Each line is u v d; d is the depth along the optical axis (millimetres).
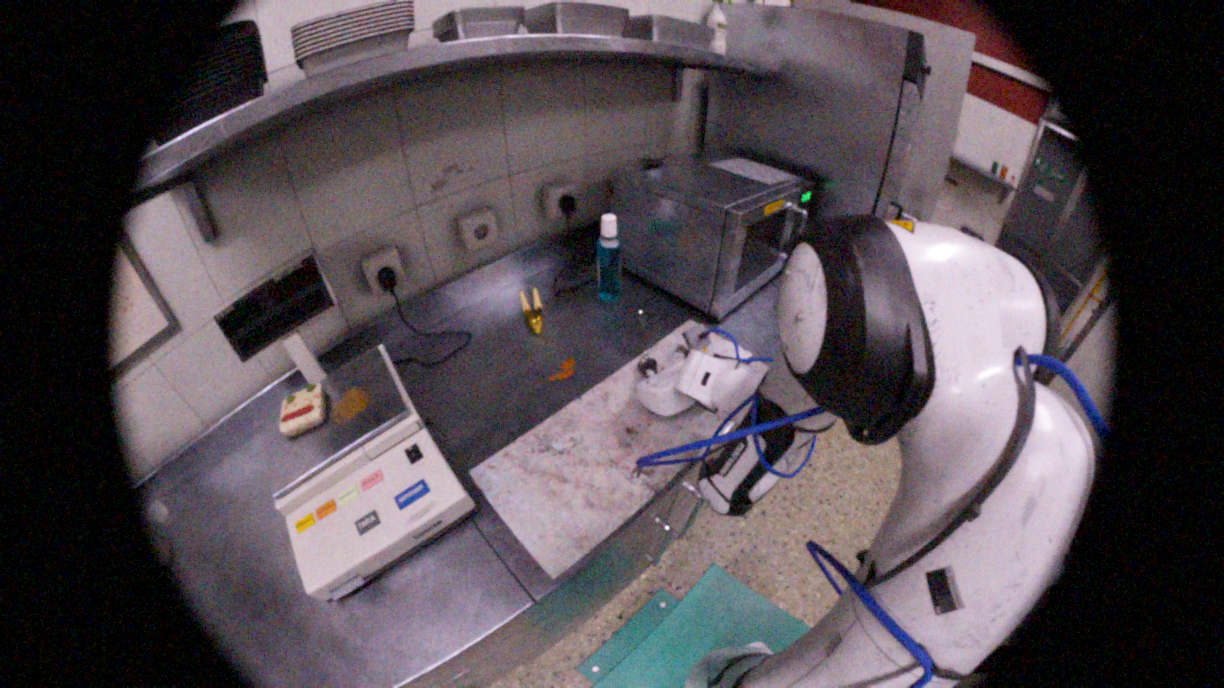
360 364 592
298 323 476
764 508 1363
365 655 299
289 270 426
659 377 610
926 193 1192
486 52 371
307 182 482
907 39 499
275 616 291
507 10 403
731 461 398
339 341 680
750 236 1048
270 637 260
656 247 888
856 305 125
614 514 519
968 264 111
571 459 592
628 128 995
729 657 373
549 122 812
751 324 860
